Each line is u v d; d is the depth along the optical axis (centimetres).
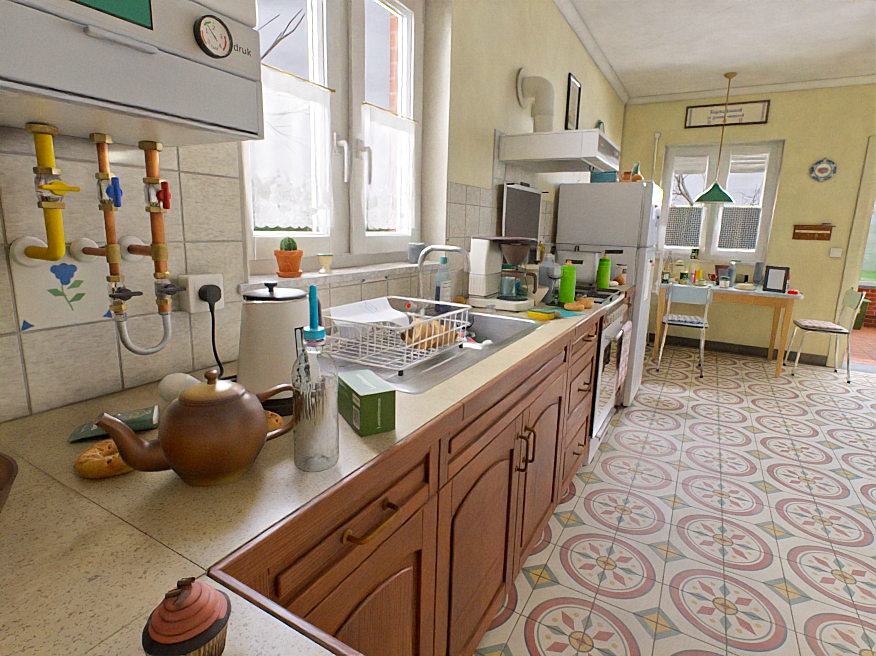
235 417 61.8
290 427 72.8
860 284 669.1
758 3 292.7
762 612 158.8
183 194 101.3
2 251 76.5
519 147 235.2
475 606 124.0
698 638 147.8
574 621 152.7
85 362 88.8
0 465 50.7
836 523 209.4
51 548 50.4
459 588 112.9
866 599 166.0
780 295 406.4
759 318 486.8
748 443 286.5
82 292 87.0
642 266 310.6
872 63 387.1
